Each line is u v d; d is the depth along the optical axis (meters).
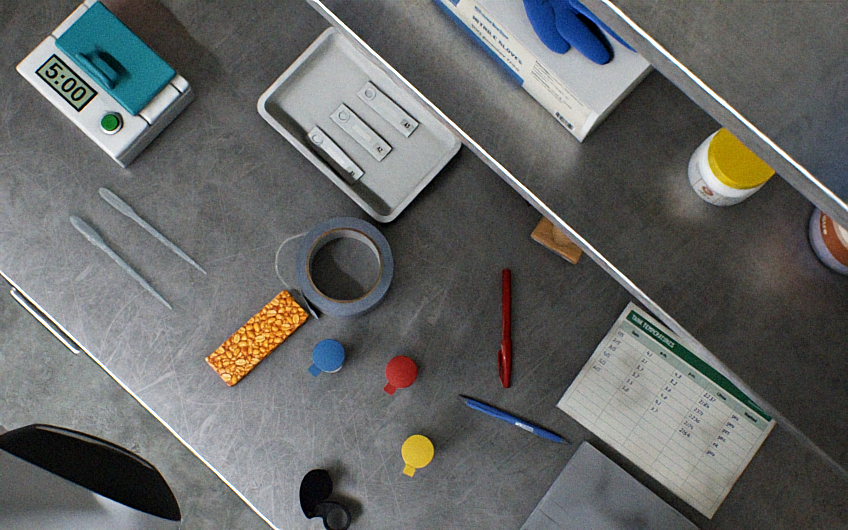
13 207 1.279
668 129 0.839
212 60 1.312
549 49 0.772
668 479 1.252
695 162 0.811
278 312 1.255
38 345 2.149
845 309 0.822
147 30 1.315
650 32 0.491
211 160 1.294
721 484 1.253
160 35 1.315
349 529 1.236
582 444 1.249
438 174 1.300
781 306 0.821
